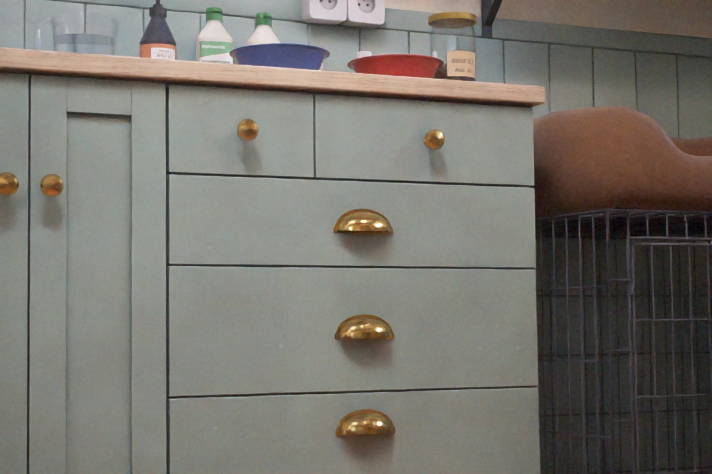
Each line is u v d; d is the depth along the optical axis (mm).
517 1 2931
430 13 2833
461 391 2249
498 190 2302
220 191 2105
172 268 2066
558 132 2451
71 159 2024
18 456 1957
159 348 2050
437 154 2260
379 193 2213
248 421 2098
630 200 2400
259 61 2228
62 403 1987
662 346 3010
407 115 2243
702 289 3064
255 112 2137
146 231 2054
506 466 2273
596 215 2357
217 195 2103
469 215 2277
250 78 2121
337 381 2162
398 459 2195
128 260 2048
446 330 2245
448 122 2273
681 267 3045
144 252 2051
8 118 1983
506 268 2381
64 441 1984
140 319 2041
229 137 2117
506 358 2287
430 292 2238
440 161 2262
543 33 2940
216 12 2541
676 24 3094
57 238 2000
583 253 2918
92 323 2020
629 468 2954
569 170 2424
